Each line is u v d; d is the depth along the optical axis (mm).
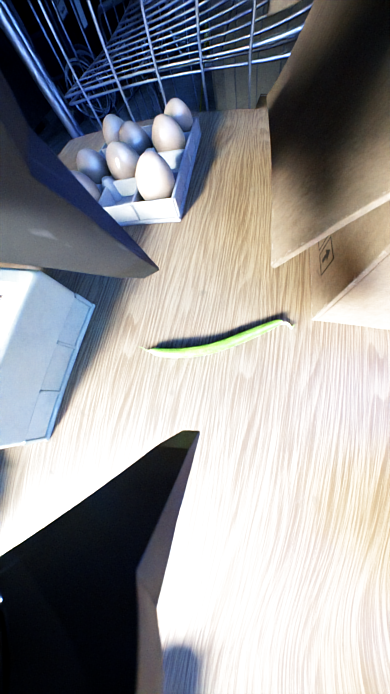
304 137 86
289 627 101
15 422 135
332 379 138
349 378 136
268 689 95
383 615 92
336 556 108
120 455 155
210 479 139
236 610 111
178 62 245
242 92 822
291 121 99
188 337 168
